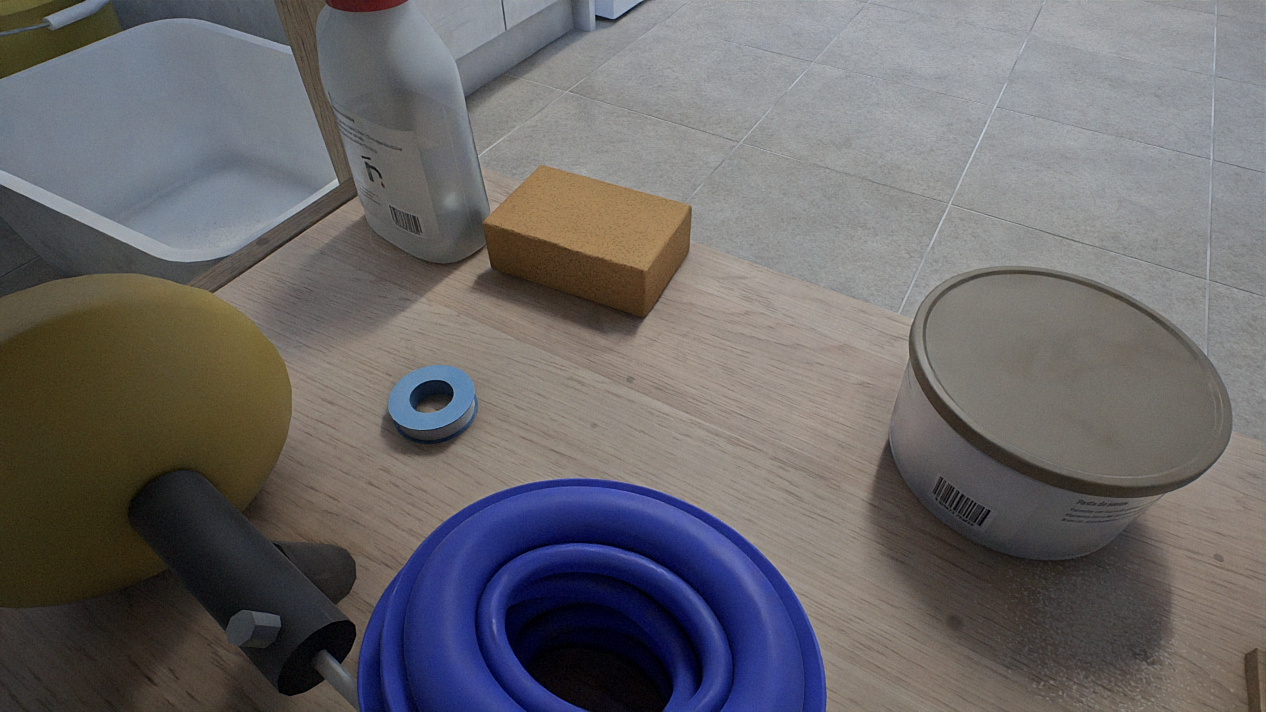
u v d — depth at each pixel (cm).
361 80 45.5
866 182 107.4
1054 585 37.7
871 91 127.3
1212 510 41.0
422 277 53.8
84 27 92.5
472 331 50.0
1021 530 36.7
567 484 30.5
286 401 38.0
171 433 30.9
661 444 43.6
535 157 110.7
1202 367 37.1
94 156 93.1
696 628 25.9
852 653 35.1
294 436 43.5
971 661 34.9
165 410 30.6
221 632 35.3
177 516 29.1
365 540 38.9
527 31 131.6
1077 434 34.1
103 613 35.9
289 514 39.9
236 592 27.0
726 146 113.8
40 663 34.2
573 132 116.0
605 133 116.0
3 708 32.8
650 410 45.4
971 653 35.2
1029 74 132.9
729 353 48.9
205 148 105.1
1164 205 104.5
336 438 43.5
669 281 53.9
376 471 41.9
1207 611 36.8
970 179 108.4
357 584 37.1
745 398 46.2
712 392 46.5
